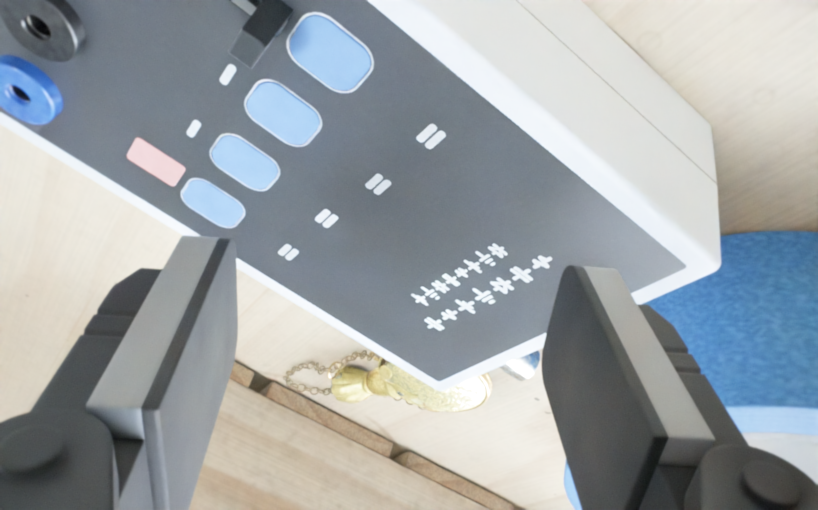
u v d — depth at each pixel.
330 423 0.287
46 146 0.135
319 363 0.263
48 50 0.112
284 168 0.123
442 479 0.304
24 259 0.257
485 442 0.280
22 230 0.241
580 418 0.089
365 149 0.115
